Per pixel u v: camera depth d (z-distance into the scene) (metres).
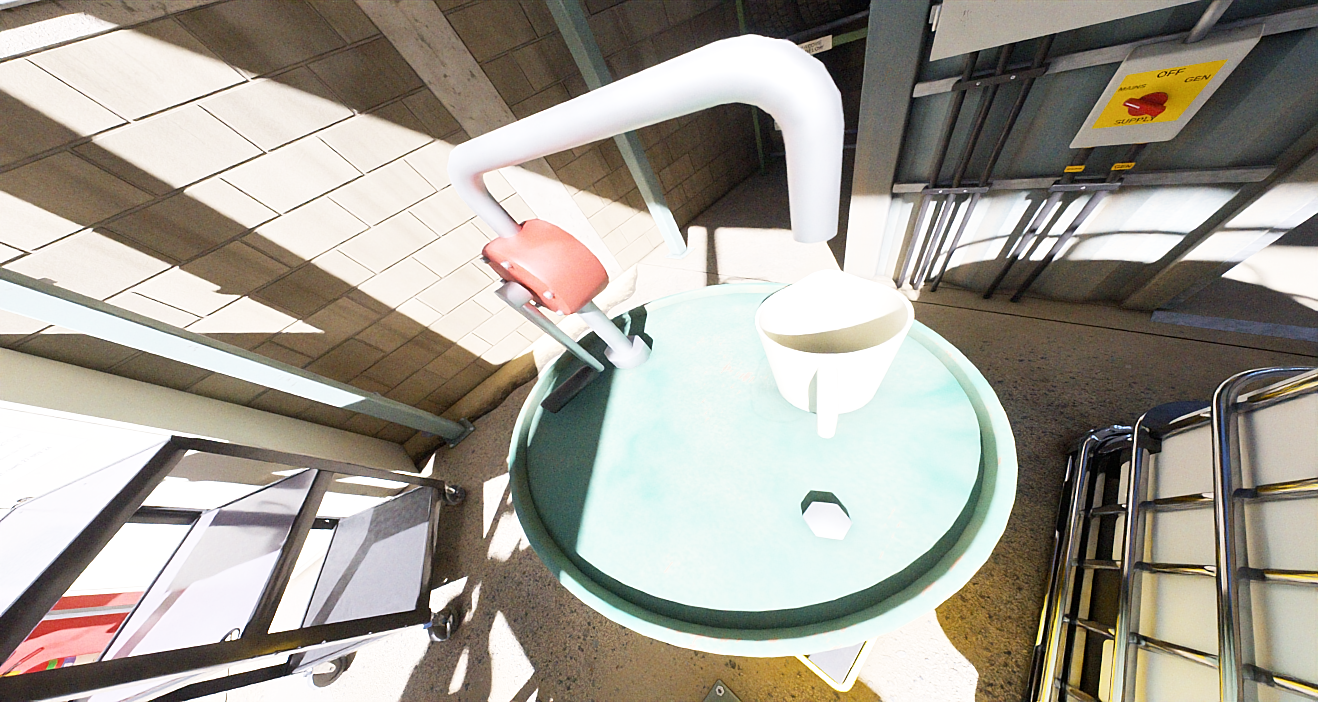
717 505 0.345
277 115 1.242
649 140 2.353
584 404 0.509
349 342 1.699
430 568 1.289
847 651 0.788
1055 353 1.230
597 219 2.354
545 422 0.510
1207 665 0.474
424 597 1.205
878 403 0.363
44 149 0.989
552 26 1.685
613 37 1.900
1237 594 0.469
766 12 2.156
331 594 1.325
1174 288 1.128
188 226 1.218
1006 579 0.883
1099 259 1.176
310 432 1.642
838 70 2.846
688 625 0.282
